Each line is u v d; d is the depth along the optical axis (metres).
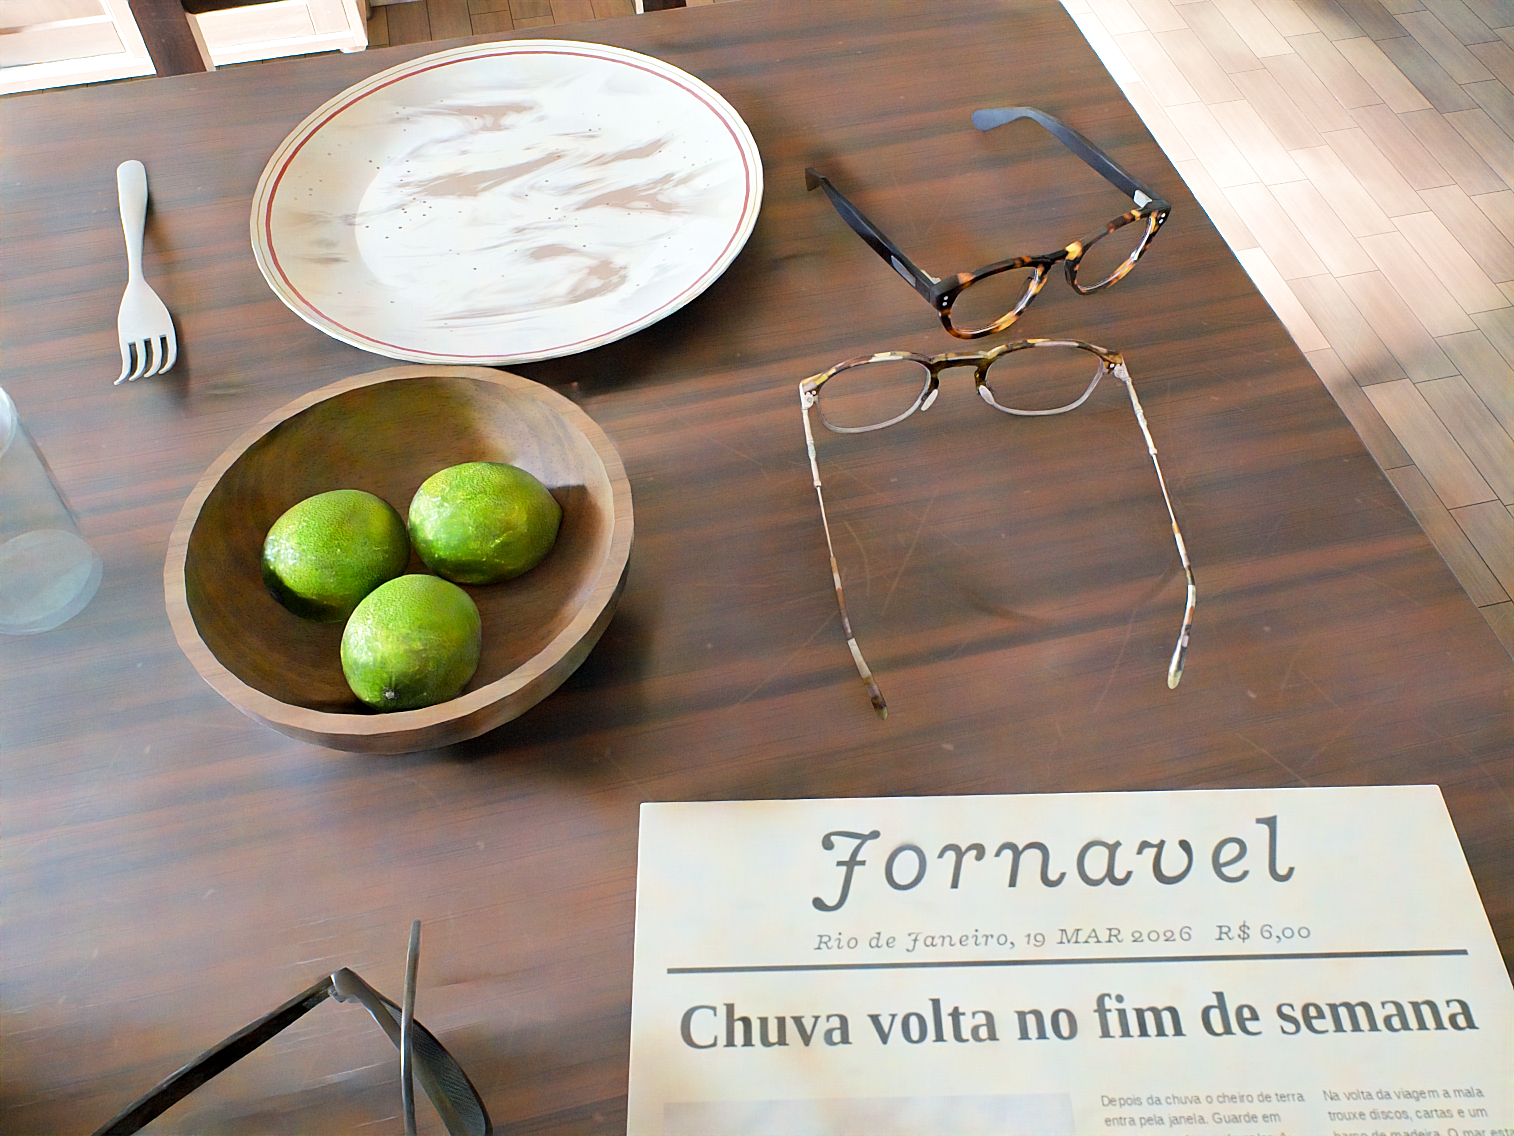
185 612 0.436
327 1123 0.393
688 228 0.631
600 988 0.418
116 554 0.526
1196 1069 0.393
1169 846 0.437
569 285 0.613
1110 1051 0.397
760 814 0.445
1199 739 0.471
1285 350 0.591
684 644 0.497
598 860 0.444
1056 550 0.523
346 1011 0.414
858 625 0.502
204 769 0.466
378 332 0.579
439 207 0.649
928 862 0.434
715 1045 0.399
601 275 0.617
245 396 0.579
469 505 0.469
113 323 0.608
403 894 0.437
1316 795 0.448
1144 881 0.430
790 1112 0.387
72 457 0.558
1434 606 0.505
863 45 0.744
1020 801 0.448
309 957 0.424
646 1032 0.401
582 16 2.144
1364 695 0.481
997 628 0.501
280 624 0.481
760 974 0.412
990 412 0.569
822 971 0.412
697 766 0.466
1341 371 1.634
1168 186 0.664
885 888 0.429
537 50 0.709
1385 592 0.509
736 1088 0.391
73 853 0.447
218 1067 0.374
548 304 0.605
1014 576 0.515
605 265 0.621
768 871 0.433
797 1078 0.393
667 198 0.651
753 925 0.422
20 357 0.595
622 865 0.443
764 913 0.424
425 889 0.438
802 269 0.627
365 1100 0.397
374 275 0.617
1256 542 0.525
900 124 0.698
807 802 0.448
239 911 0.434
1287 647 0.494
